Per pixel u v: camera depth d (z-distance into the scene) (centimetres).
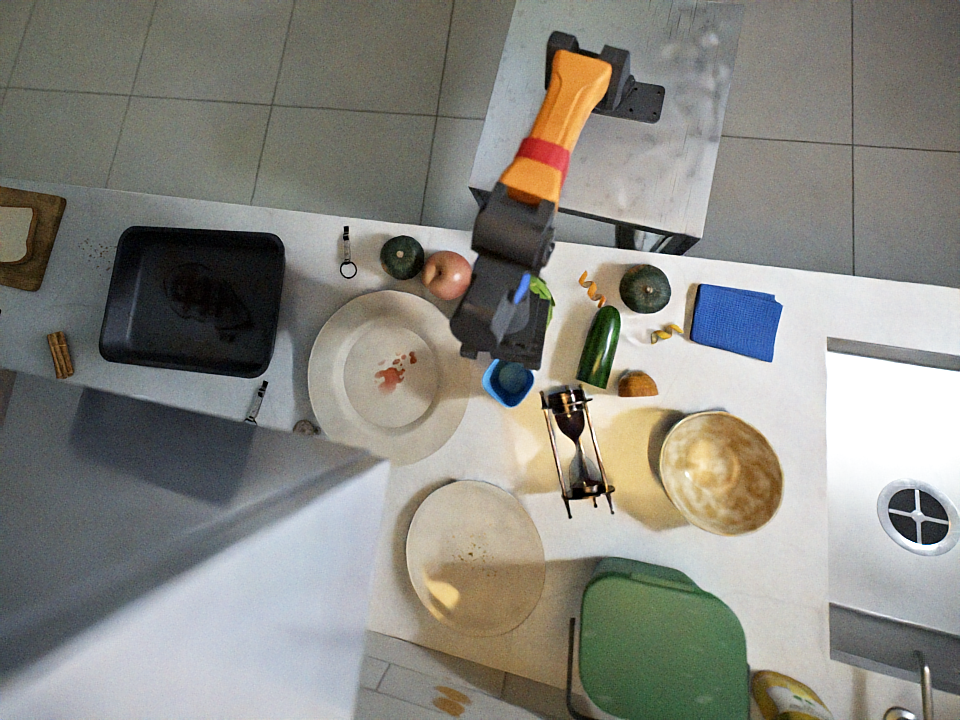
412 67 219.5
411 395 102.2
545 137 69.4
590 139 115.4
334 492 37.2
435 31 221.0
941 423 104.3
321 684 37.9
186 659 23.0
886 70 183.4
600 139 115.0
